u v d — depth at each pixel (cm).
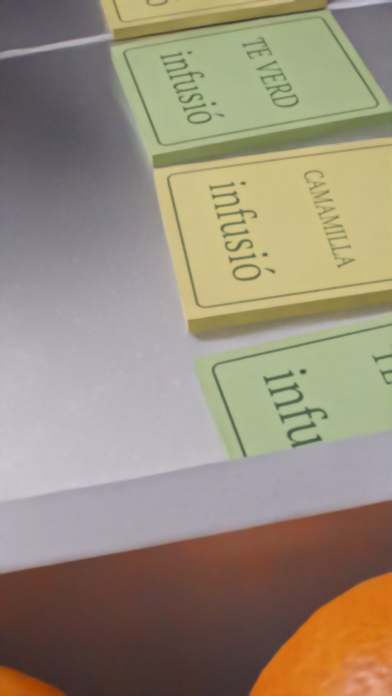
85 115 40.7
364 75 40.7
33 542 22.3
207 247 35.1
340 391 31.0
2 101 41.6
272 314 33.4
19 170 38.9
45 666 23.3
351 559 23.2
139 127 39.7
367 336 32.3
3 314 34.3
